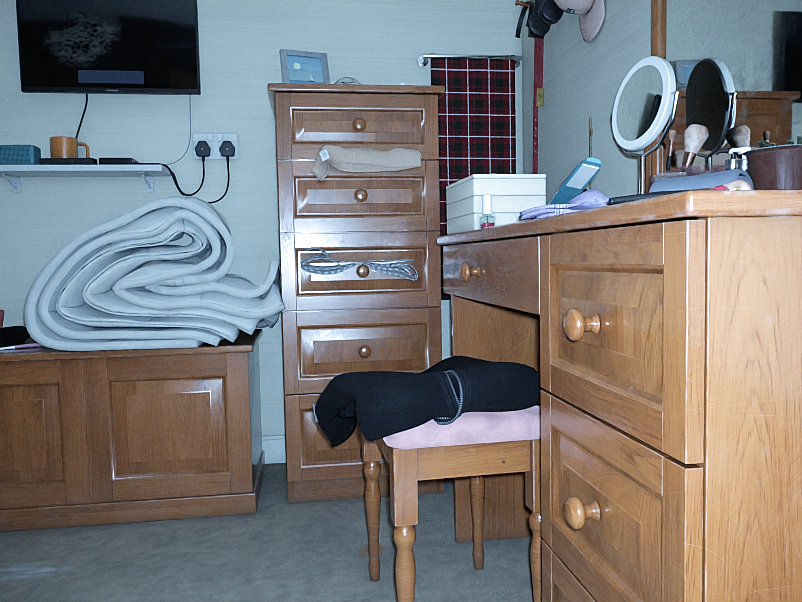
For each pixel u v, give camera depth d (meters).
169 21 2.175
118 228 1.800
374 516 1.468
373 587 1.455
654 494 0.664
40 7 2.118
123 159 2.123
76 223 2.240
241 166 2.304
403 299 1.957
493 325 1.651
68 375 1.805
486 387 1.078
